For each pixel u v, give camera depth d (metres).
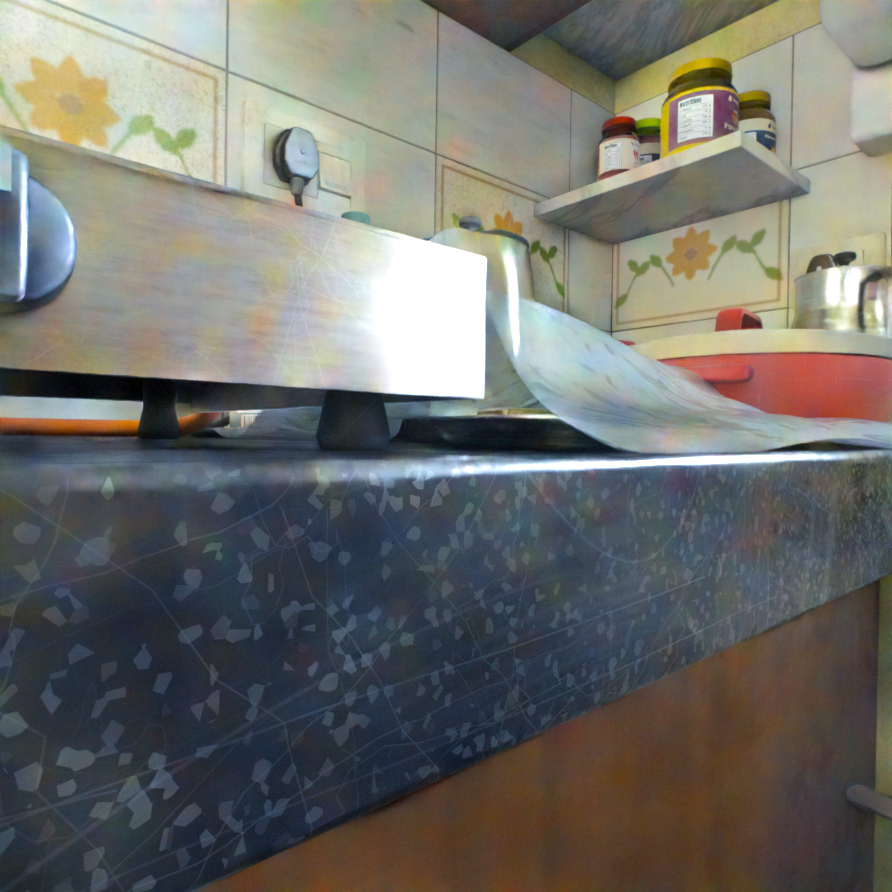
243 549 0.080
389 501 0.095
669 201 0.924
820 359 0.449
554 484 0.121
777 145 0.920
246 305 0.191
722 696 0.198
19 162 0.134
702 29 0.987
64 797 0.068
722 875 0.200
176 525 0.075
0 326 0.151
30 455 0.160
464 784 0.126
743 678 0.208
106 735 0.070
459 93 0.890
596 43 1.026
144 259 0.172
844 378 0.451
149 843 0.074
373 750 0.094
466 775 0.126
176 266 0.178
